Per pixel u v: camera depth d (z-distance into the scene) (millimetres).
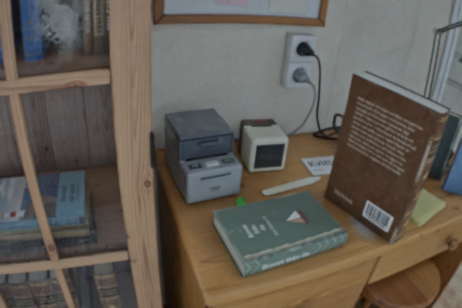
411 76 1131
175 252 821
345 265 631
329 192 775
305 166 900
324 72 998
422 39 1069
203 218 704
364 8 937
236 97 941
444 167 867
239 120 979
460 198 818
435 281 939
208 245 641
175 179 789
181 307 864
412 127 576
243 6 803
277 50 914
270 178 843
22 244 584
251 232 634
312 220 673
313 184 834
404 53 1070
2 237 571
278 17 839
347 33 960
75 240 625
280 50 917
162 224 974
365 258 648
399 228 646
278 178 845
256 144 817
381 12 963
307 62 922
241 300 584
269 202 712
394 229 653
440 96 1216
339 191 750
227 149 772
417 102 557
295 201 721
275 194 790
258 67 920
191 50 836
